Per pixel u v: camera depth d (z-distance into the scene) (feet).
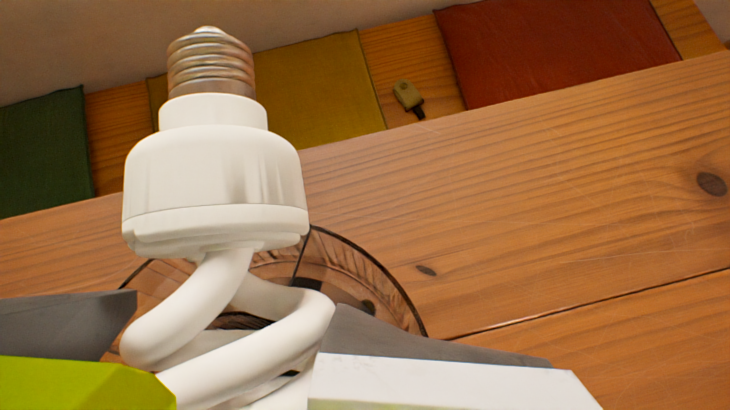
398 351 0.244
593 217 1.181
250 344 0.353
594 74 2.345
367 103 2.364
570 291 1.117
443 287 1.132
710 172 1.213
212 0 2.270
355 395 0.189
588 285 1.120
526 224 1.181
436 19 2.569
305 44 2.520
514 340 1.083
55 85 2.535
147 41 2.407
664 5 2.632
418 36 2.621
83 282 1.171
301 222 0.429
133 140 2.449
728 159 1.224
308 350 0.376
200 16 2.341
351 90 2.387
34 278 1.180
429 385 0.200
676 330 1.077
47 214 1.243
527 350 1.074
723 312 1.087
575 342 1.076
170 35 2.407
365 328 0.301
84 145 2.364
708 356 1.054
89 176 2.299
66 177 2.265
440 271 1.146
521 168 1.237
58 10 2.118
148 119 2.492
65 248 1.206
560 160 1.241
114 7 2.174
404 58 2.571
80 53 2.374
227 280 0.381
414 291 1.131
